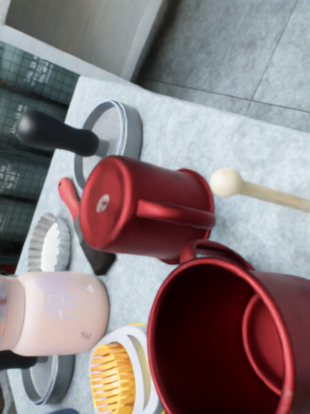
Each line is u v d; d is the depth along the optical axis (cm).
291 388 12.8
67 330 34.1
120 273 37.1
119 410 28.9
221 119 29.0
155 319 19.7
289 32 120.8
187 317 21.0
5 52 199.2
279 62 122.0
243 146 26.6
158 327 19.8
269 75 124.5
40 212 59.4
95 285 37.7
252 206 25.1
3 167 221.8
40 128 35.1
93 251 39.6
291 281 18.1
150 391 29.2
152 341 19.5
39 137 35.4
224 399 19.3
